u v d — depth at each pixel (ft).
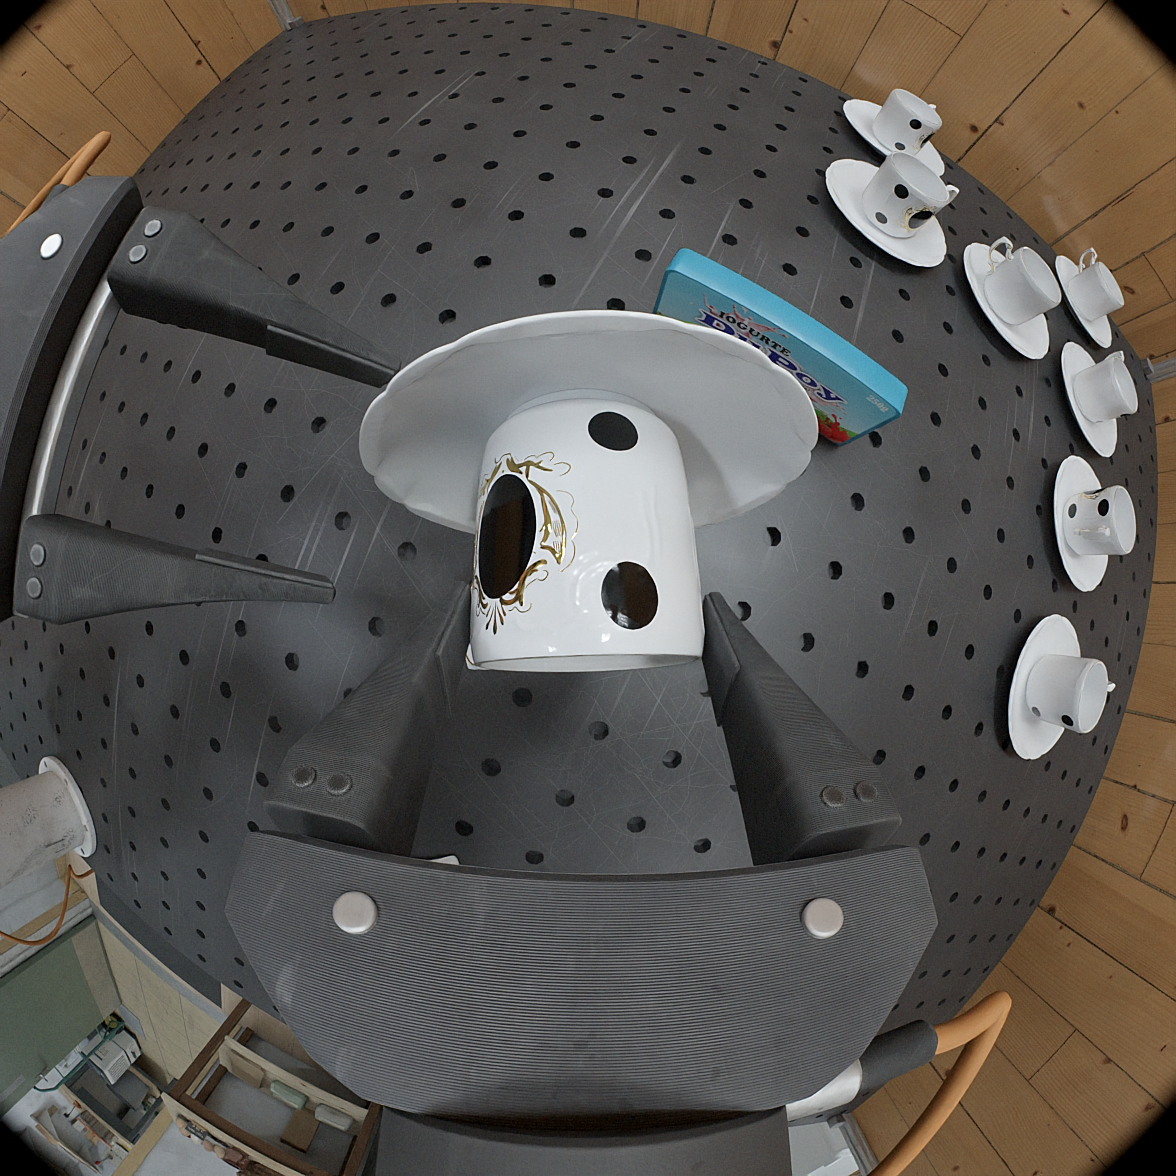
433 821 0.942
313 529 0.937
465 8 0.938
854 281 0.946
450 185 0.935
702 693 0.975
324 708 0.939
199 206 0.925
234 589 0.270
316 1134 2.559
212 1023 3.777
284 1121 2.505
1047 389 0.954
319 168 0.930
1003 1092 0.447
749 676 0.315
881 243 0.912
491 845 0.943
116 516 0.930
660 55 0.937
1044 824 0.961
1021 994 0.747
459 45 0.930
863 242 0.946
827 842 0.206
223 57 0.789
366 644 0.939
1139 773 0.779
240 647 0.936
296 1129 2.346
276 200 0.929
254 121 0.923
